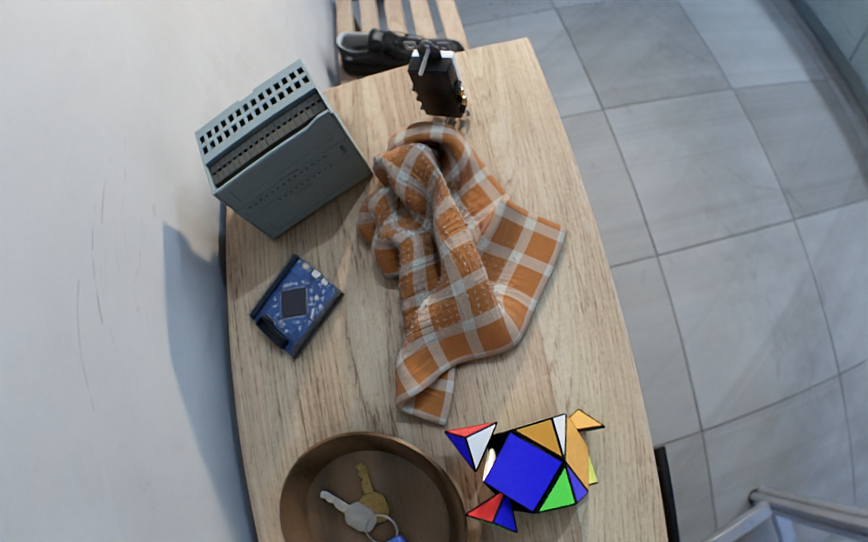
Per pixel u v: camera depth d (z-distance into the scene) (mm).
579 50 1395
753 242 1123
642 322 1121
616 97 1322
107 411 251
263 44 653
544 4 1482
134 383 288
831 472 886
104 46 294
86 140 275
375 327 390
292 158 358
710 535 836
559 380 353
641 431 329
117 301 291
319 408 377
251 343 404
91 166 280
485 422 352
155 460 283
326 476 352
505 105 434
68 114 254
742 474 952
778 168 1168
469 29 1493
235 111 362
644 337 1109
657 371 1078
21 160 206
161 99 382
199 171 440
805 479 902
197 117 447
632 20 1406
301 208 416
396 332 386
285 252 426
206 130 362
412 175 381
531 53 449
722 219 1158
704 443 1001
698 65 1314
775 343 1034
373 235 398
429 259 377
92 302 263
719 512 934
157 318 335
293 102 352
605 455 329
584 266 376
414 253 371
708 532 924
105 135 298
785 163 1168
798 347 1016
